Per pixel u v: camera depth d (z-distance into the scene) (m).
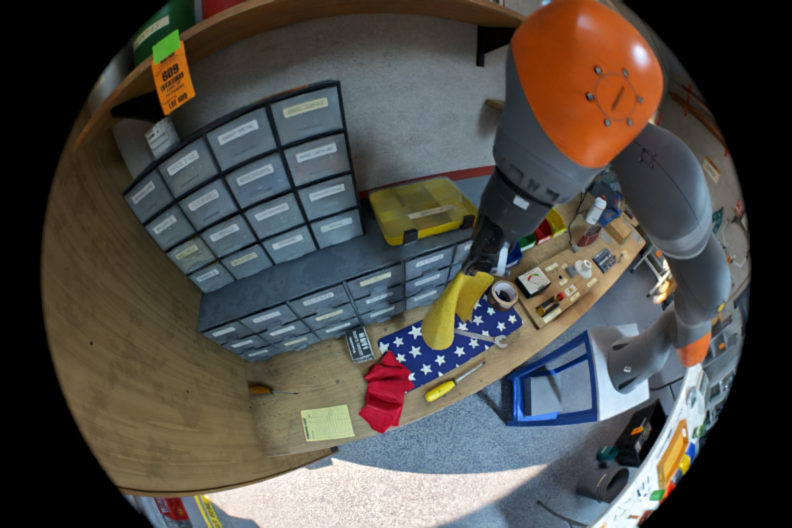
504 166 0.166
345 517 0.768
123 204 0.225
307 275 0.506
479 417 1.202
